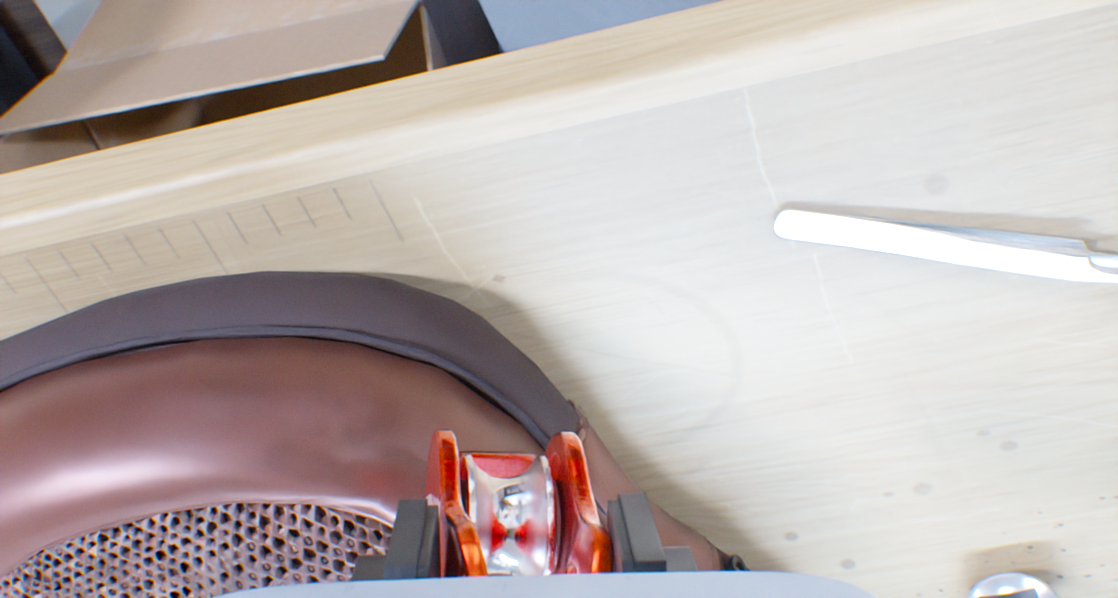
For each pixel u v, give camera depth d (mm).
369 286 385
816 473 450
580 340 417
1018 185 375
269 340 372
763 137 368
